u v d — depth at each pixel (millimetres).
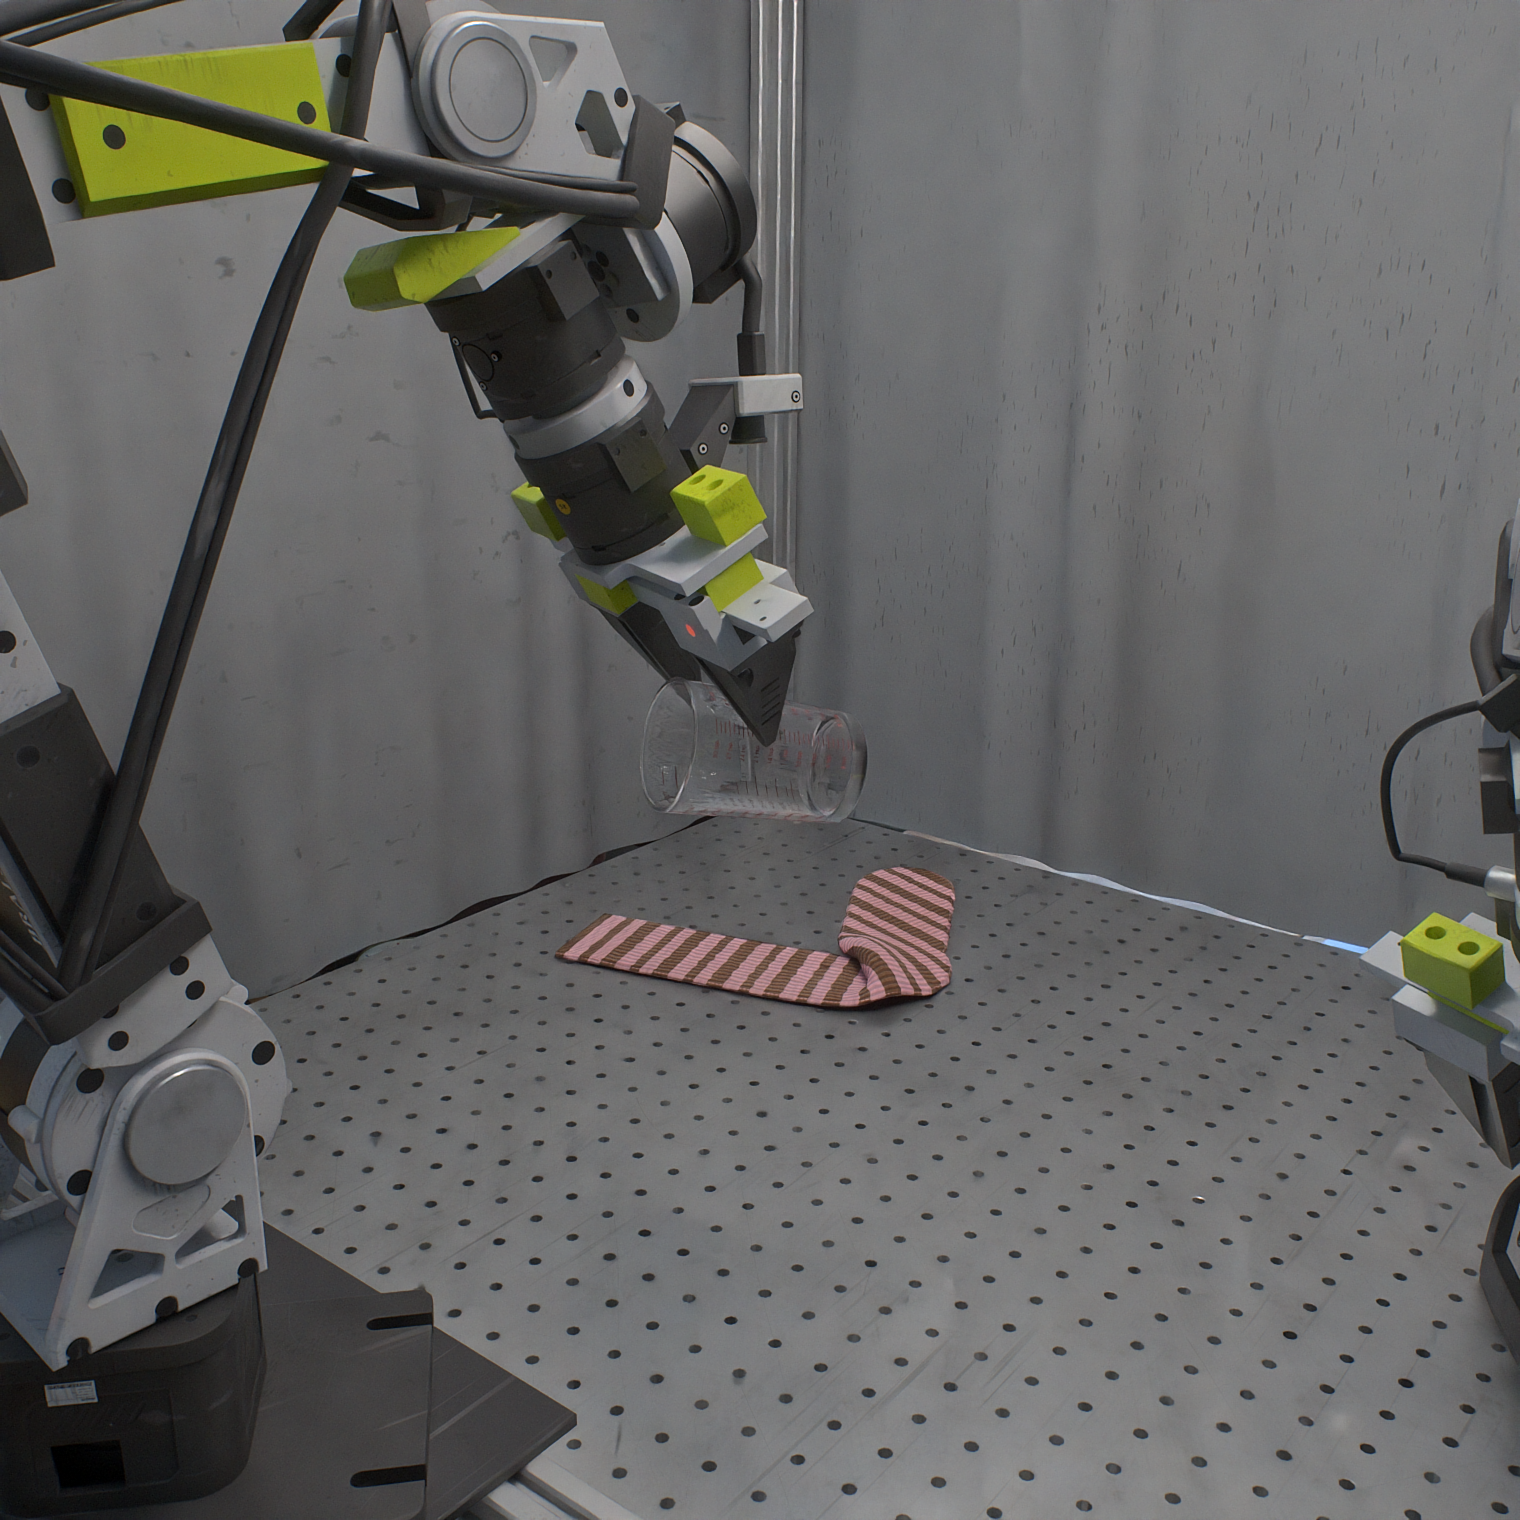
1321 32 973
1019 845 1266
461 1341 689
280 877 1003
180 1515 531
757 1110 881
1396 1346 691
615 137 559
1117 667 1172
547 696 1174
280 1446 563
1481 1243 766
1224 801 1140
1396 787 1061
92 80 398
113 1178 501
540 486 607
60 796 463
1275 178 1014
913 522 1250
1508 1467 622
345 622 1019
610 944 1083
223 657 941
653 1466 618
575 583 703
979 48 1119
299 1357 609
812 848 1281
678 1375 669
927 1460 622
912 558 1258
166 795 933
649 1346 687
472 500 1082
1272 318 1035
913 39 1150
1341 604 1050
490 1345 686
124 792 469
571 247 557
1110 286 1100
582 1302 716
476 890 1162
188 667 932
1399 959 632
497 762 1147
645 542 614
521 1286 726
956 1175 819
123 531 877
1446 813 1034
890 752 1317
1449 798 1031
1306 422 1034
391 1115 872
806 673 1355
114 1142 499
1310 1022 990
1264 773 1111
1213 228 1044
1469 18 925
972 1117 875
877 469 1258
